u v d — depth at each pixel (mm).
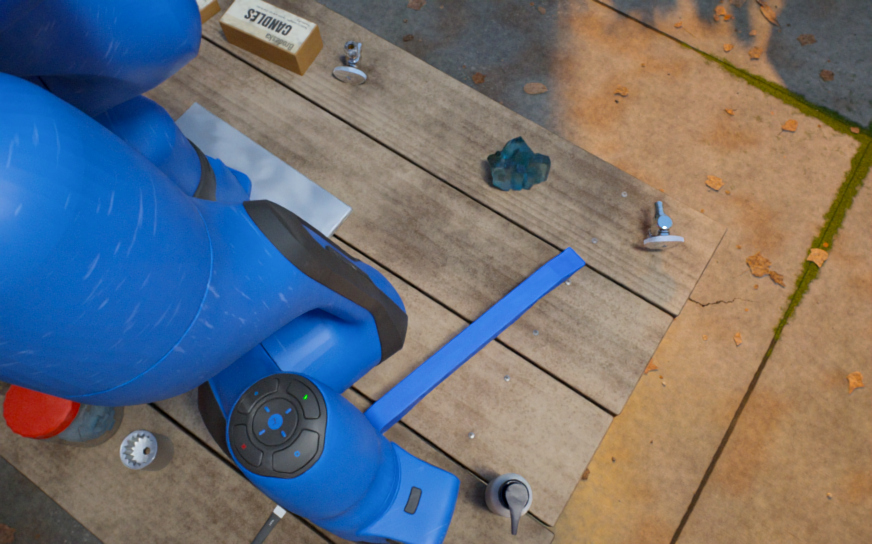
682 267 791
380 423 692
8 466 1498
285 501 426
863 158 1742
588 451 716
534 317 772
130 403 295
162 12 471
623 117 1801
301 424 412
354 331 491
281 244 343
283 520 697
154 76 503
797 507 1435
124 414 741
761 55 1866
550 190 832
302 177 832
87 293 215
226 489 710
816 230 1670
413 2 1955
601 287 784
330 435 415
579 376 746
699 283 1625
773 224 1678
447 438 724
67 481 715
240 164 841
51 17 384
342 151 858
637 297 779
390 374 751
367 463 456
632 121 1796
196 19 505
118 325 234
